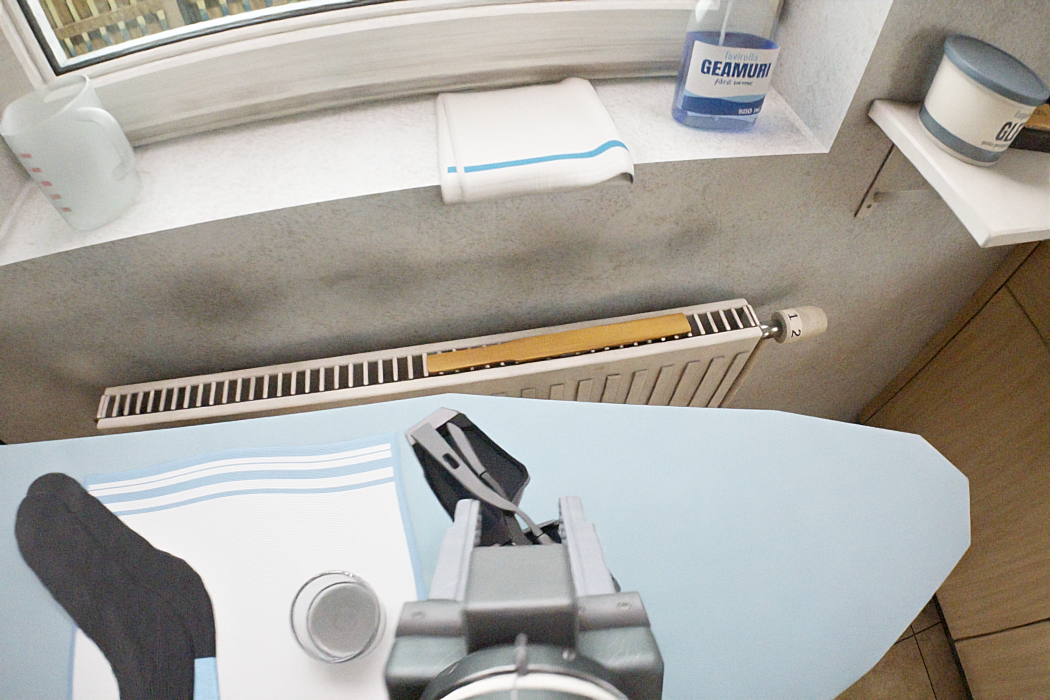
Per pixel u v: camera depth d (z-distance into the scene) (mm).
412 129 528
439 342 619
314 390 631
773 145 524
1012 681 740
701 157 506
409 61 514
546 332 627
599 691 122
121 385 624
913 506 374
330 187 477
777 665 312
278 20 466
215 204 467
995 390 829
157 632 307
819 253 667
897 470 393
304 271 531
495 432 418
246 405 564
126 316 526
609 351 613
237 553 353
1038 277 714
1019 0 382
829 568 350
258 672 305
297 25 469
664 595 345
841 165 541
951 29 408
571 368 604
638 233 578
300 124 539
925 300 840
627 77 594
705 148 515
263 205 464
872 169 553
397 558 358
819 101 518
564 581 149
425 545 365
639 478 396
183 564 341
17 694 267
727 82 483
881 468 395
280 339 611
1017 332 770
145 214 461
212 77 476
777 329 669
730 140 526
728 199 558
